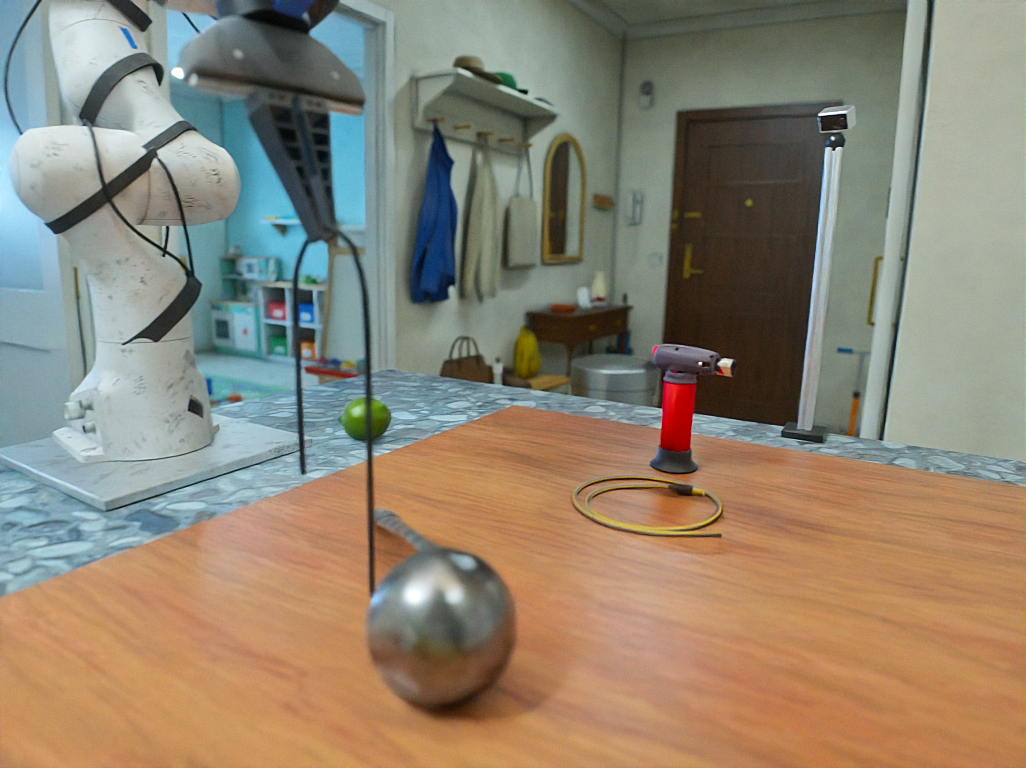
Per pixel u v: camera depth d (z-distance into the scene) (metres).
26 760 0.323
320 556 0.568
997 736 0.358
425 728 0.365
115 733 0.348
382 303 2.764
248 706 0.377
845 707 0.386
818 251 0.933
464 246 3.204
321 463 0.819
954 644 0.450
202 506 0.674
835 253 4.066
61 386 1.840
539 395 1.229
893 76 3.733
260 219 6.706
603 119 4.397
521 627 0.469
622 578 0.544
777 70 4.051
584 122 4.156
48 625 0.445
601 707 0.386
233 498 0.698
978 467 0.856
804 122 4.029
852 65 3.832
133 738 0.346
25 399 2.007
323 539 0.601
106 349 0.757
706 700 0.393
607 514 0.676
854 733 0.364
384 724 0.367
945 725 0.368
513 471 0.800
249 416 1.030
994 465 0.866
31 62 1.657
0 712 0.357
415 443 0.902
